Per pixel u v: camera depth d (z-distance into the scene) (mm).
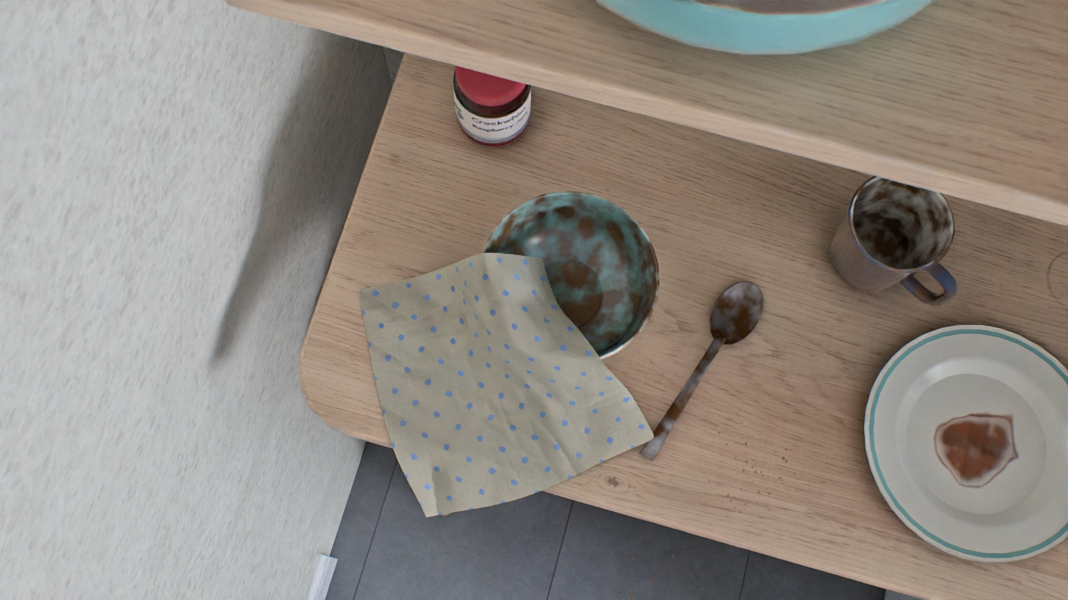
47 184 597
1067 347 926
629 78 544
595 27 552
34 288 613
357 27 556
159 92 701
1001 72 549
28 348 624
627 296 910
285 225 1042
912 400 901
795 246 946
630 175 962
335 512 1688
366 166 960
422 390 902
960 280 941
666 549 1749
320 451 1464
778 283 936
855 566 870
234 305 958
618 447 888
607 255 922
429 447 888
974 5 560
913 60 550
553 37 550
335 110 1104
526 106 920
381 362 908
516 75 558
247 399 1071
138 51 659
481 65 558
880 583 868
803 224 952
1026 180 533
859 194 868
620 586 1731
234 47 803
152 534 908
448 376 906
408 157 963
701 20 473
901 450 884
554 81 553
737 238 947
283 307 1109
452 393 902
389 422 894
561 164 964
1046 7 561
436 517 1756
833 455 895
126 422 791
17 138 556
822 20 466
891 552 874
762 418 903
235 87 826
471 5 554
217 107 802
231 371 999
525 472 884
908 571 870
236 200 893
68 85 591
